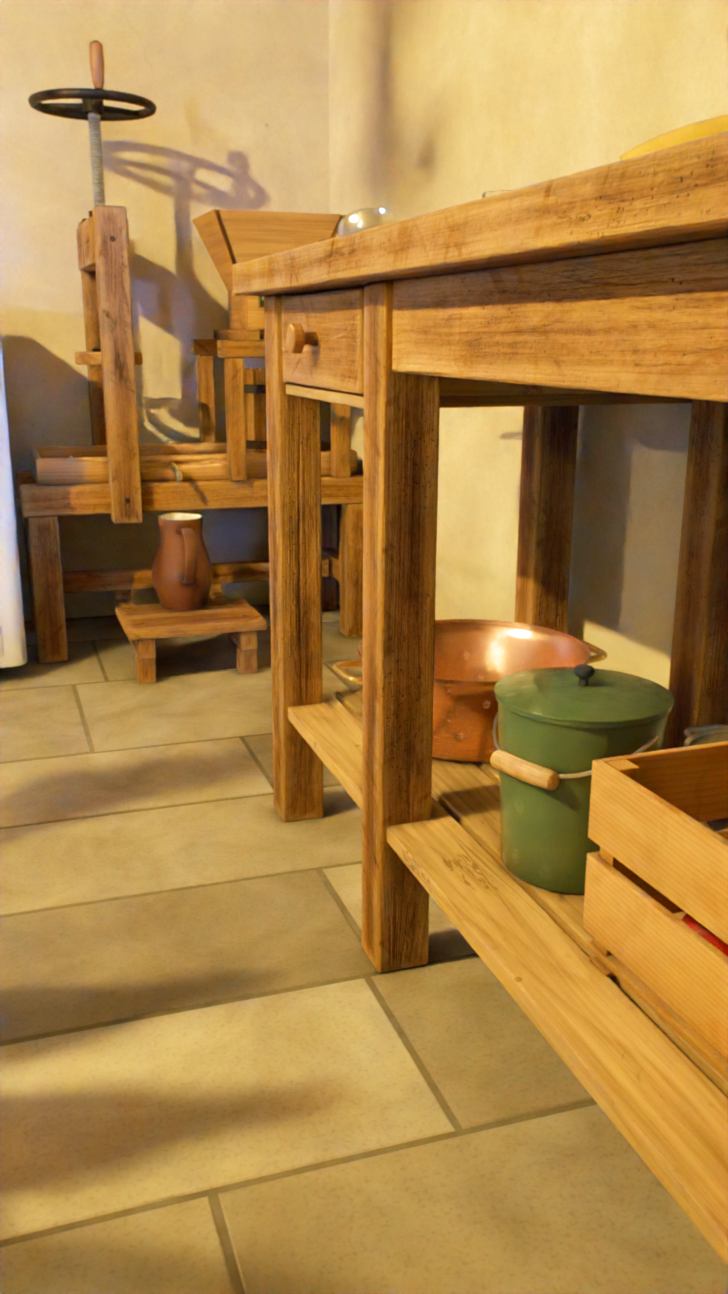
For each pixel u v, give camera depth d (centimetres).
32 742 220.9
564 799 116.3
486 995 137.0
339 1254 98.9
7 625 253.7
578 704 115.8
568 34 184.3
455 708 151.1
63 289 295.0
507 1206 104.3
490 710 150.8
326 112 304.9
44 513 264.6
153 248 299.5
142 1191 106.0
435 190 240.7
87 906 157.9
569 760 114.8
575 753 114.3
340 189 301.2
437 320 108.5
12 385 297.0
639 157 65.6
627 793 98.1
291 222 271.1
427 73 239.9
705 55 151.5
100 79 249.4
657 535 170.7
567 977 104.4
